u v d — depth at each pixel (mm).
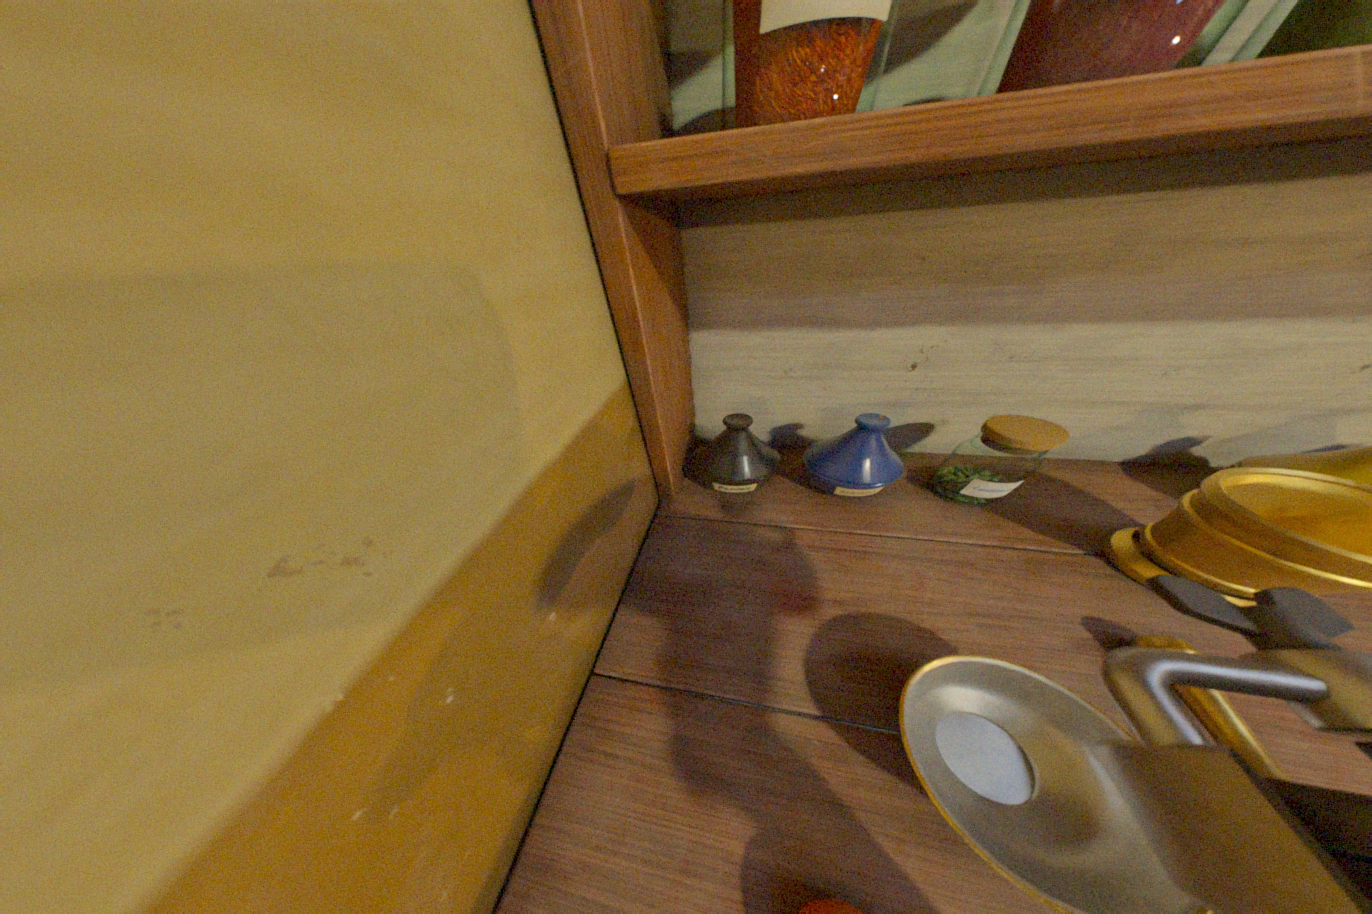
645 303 228
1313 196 218
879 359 360
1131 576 292
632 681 277
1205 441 375
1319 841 65
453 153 106
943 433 427
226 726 72
